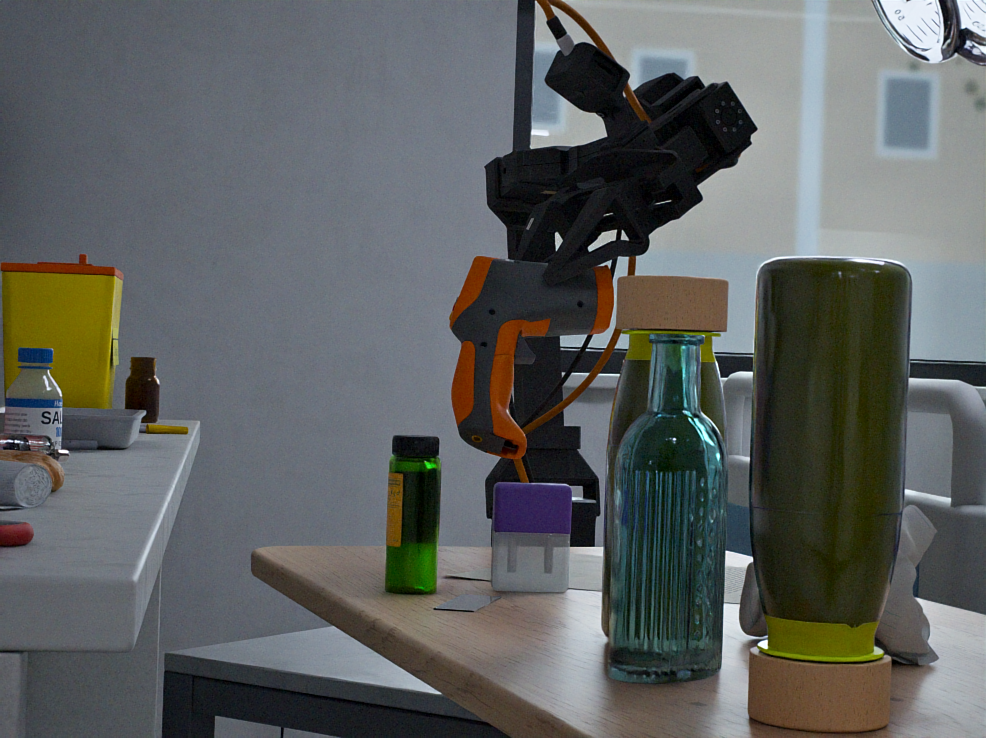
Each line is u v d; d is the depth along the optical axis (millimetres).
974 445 1807
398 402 3896
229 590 3856
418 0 3890
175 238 3831
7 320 2546
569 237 1340
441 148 3900
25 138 3789
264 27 3849
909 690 909
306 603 1261
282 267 3861
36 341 2551
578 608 1170
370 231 3883
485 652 981
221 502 3851
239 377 3853
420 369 3901
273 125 3854
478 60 3908
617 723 799
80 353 2560
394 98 3886
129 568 907
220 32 3837
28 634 866
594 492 1743
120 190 3816
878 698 802
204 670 1640
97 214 3810
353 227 3879
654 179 1333
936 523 1851
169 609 3841
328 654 1686
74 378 2561
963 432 1812
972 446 1807
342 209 3875
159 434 2344
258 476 3861
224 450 3851
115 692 2814
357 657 1675
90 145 3806
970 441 1808
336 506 3882
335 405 3879
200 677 1649
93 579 871
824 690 793
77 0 3799
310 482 3875
